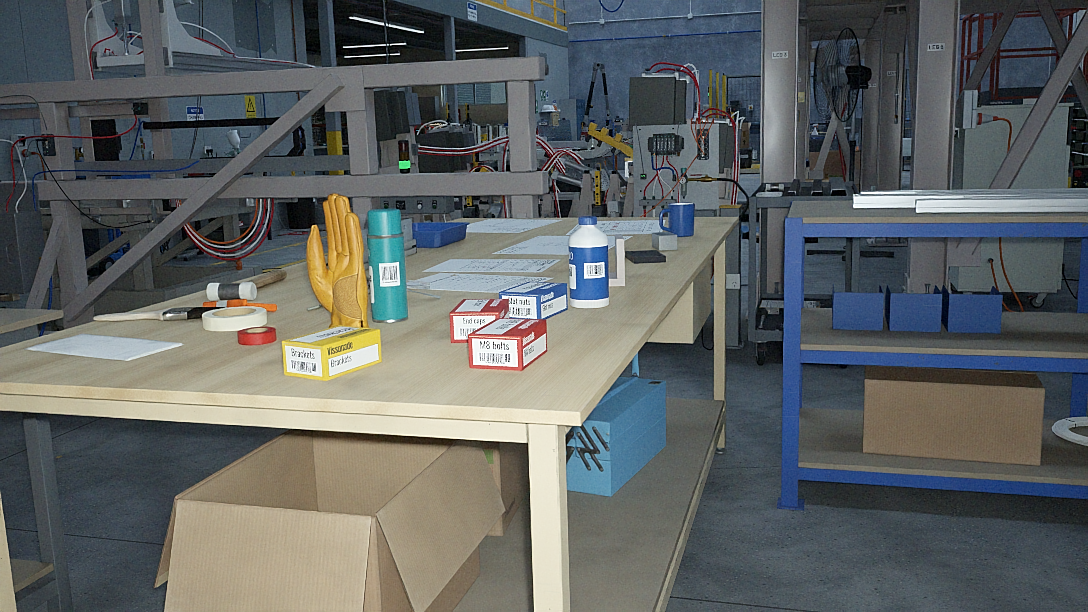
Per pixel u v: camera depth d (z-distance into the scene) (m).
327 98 4.390
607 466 2.604
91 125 5.025
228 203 4.789
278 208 12.259
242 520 1.720
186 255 9.488
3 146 8.111
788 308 2.898
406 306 1.756
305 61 12.830
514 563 2.236
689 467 2.818
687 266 2.298
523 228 3.263
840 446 3.105
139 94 4.701
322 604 1.653
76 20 4.937
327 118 12.945
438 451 2.156
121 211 5.070
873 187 8.921
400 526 1.715
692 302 2.941
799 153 9.679
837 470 2.950
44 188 4.954
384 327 1.701
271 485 2.075
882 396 2.987
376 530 1.660
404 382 1.327
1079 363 2.710
